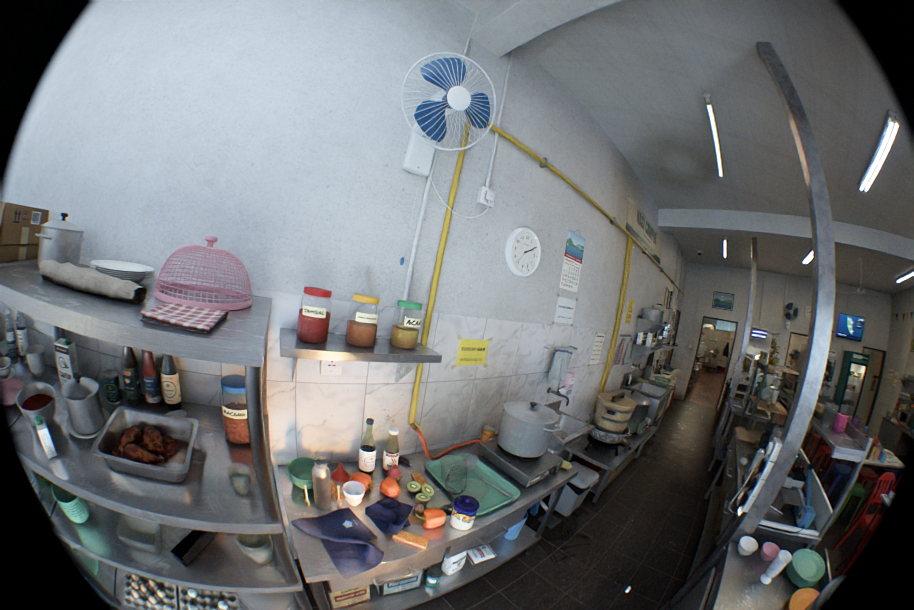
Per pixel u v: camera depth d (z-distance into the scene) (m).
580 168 1.875
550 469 1.173
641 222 2.837
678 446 2.831
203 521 0.261
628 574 0.951
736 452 1.153
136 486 0.192
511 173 1.442
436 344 1.287
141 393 0.452
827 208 0.383
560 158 1.707
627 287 2.689
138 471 0.222
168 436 0.411
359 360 0.824
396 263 1.116
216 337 0.333
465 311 1.366
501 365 1.580
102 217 0.334
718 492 1.382
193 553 0.241
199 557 0.268
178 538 0.272
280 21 0.581
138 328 0.224
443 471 1.148
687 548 1.013
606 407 2.037
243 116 0.641
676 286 4.550
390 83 0.956
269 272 0.816
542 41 1.274
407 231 1.126
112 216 0.370
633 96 1.513
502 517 0.875
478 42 1.172
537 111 1.524
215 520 0.285
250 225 0.750
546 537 1.442
